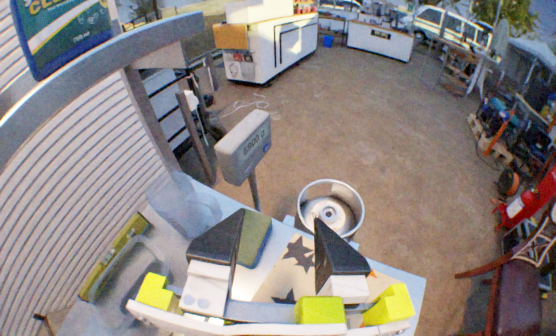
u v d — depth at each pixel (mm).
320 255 127
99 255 601
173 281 297
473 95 3067
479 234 1084
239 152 545
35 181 314
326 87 2610
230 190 1490
